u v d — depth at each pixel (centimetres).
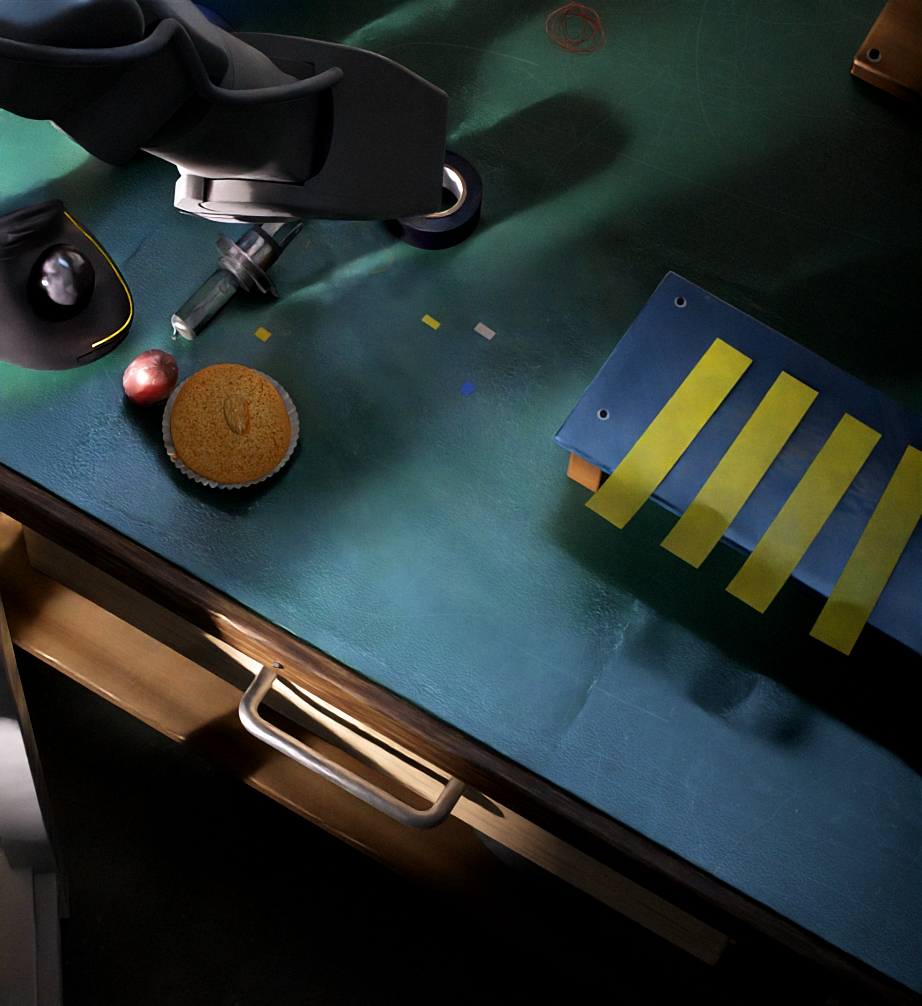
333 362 136.6
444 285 138.5
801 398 127.5
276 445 132.9
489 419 134.7
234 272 135.9
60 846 193.5
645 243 139.2
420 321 137.5
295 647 129.3
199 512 132.9
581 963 185.0
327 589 130.7
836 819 123.8
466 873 188.6
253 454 132.4
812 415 127.1
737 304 137.2
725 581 129.9
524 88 144.2
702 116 142.9
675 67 144.5
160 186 142.1
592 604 129.6
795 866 122.8
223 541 132.1
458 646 128.9
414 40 146.0
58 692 210.1
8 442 135.3
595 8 146.6
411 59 145.4
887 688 126.8
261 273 135.6
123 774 206.7
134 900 201.8
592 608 129.5
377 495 132.9
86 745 207.9
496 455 133.7
